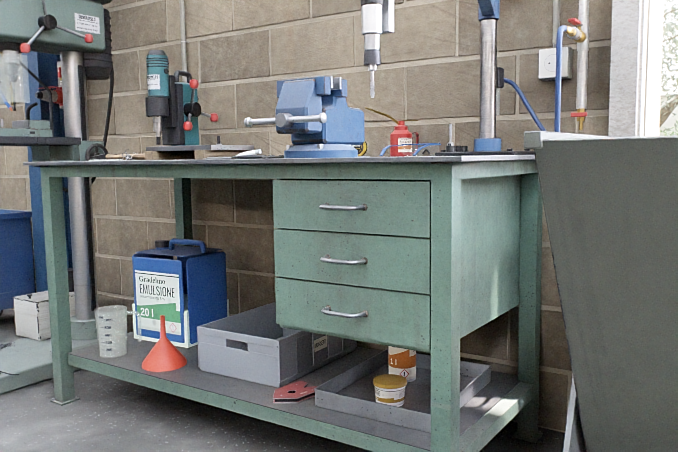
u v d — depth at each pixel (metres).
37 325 2.903
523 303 1.971
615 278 0.959
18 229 3.378
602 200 0.888
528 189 1.929
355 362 2.202
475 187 1.658
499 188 1.801
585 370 1.109
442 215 1.428
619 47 1.743
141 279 2.472
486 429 1.657
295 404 1.833
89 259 2.920
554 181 0.906
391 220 1.505
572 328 1.063
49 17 2.591
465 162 1.464
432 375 1.480
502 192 1.822
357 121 1.698
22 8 2.544
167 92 2.491
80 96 2.842
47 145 2.728
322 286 1.639
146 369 2.150
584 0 1.774
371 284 1.553
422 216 1.459
